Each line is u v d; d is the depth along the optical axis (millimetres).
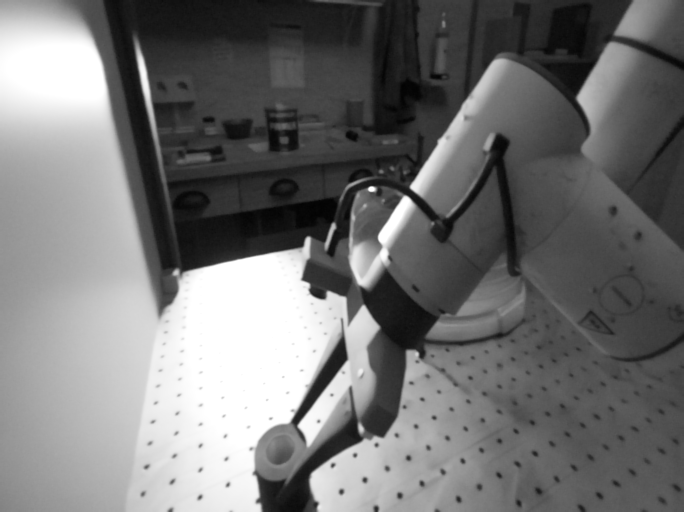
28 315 207
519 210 217
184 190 972
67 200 279
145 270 497
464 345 493
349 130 1365
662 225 1825
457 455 354
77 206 296
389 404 222
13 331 192
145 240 523
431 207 217
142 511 310
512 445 363
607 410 401
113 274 361
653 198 1836
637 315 218
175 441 366
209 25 1270
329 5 1371
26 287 209
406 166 1257
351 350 272
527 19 1694
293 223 1280
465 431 377
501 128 210
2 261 191
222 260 1564
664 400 414
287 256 718
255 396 416
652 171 1835
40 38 274
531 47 1921
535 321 539
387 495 321
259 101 1423
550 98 201
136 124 532
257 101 1419
